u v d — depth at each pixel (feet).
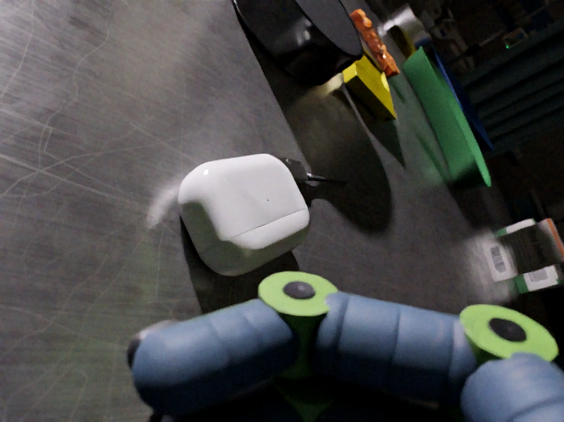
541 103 6.476
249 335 0.184
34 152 0.346
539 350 0.171
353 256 0.730
